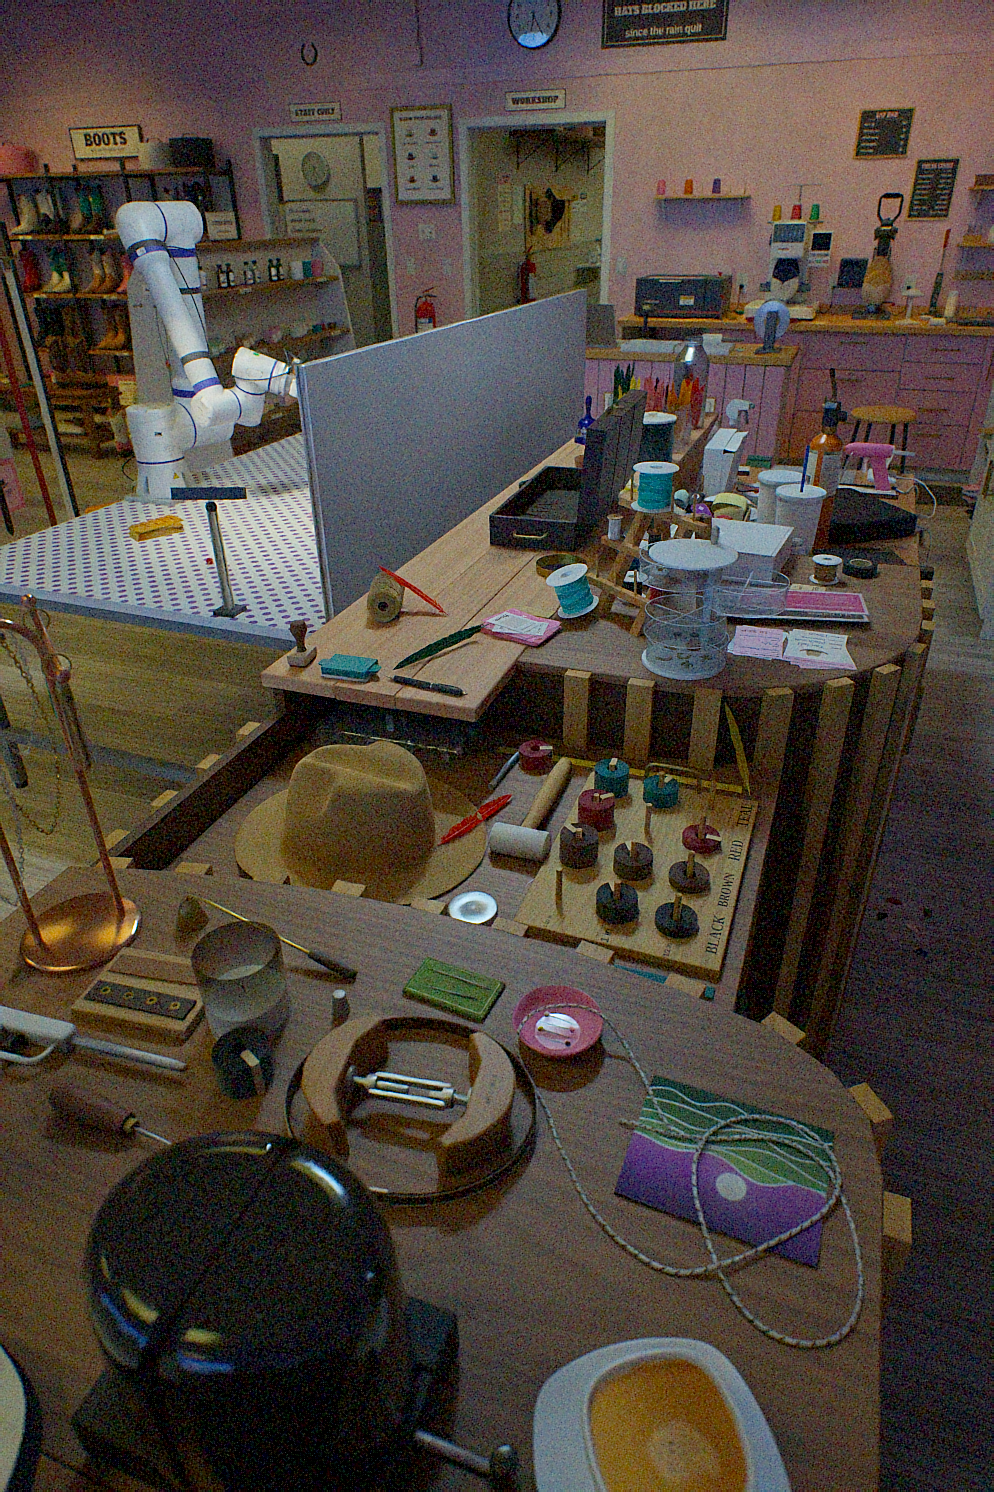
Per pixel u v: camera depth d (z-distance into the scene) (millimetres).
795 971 1640
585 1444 520
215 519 2136
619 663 1409
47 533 2841
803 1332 630
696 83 5787
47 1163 751
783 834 1482
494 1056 784
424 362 2284
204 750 3108
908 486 2822
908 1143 1779
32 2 6990
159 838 1180
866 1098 794
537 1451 558
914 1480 1312
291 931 987
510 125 6265
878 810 1588
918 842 2606
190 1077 823
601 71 5927
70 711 809
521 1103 794
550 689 1430
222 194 7192
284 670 1405
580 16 5827
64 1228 703
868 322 5667
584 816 1225
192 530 2845
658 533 1455
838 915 1629
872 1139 758
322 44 6427
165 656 3764
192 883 1059
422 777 1184
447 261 6841
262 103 6764
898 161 5621
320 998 902
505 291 8009
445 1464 567
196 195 7161
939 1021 2040
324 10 6320
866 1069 1931
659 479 1462
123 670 3656
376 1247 497
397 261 6976
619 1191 719
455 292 6936
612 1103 792
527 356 2914
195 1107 795
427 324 6968
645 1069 823
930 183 5610
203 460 5249
